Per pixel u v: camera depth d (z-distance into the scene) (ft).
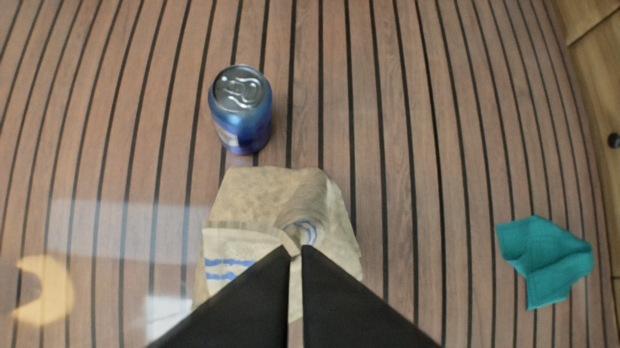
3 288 1.208
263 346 0.235
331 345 0.239
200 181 1.443
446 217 1.536
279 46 1.635
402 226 1.502
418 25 1.773
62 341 1.199
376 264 1.451
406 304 1.425
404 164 1.569
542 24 1.951
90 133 1.427
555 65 1.873
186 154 1.462
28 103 1.416
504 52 1.821
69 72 1.480
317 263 0.429
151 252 1.350
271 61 1.610
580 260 1.518
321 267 0.414
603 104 1.922
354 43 1.689
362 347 0.235
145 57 1.544
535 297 1.461
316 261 0.436
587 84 2.053
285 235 0.495
